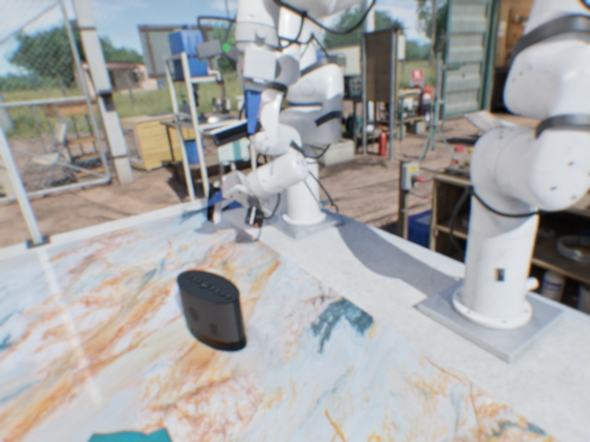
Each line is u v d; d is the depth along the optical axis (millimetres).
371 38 4576
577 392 515
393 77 4435
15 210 3918
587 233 1857
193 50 2623
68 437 498
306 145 1040
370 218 3097
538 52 495
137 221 1236
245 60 617
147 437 479
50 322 741
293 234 1025
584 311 1671
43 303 806
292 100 1005
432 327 658
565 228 1993
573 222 2049
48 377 602
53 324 734
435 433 470
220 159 2799
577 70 428
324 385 551
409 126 6420
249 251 973
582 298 1669
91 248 1054
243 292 796
